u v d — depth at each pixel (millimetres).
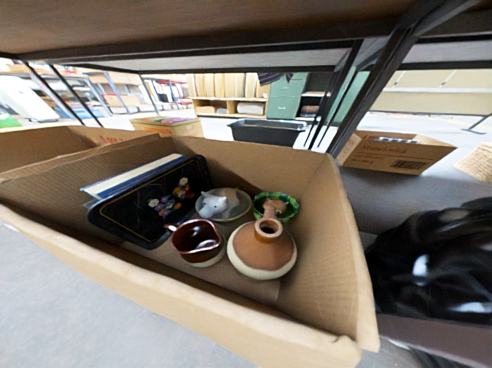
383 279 287
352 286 111
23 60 776
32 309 301
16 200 229
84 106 1024
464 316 189
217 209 391
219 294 125
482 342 79
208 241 434
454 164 981
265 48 502
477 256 197
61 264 380
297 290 222
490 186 764
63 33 476
